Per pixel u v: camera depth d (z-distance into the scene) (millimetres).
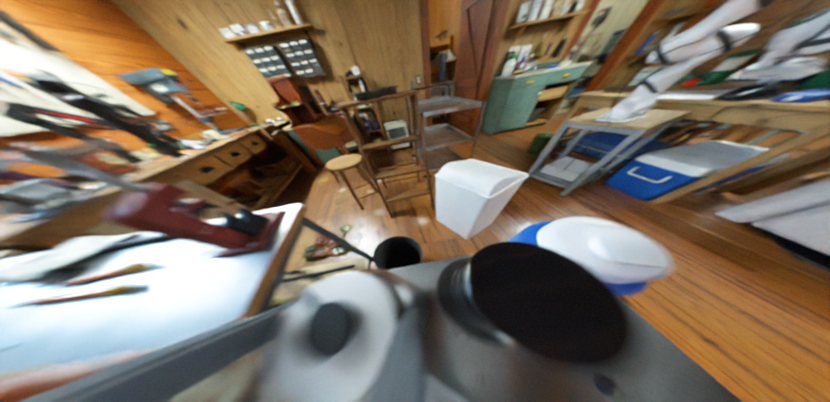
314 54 1624
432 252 1072
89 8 1138
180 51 1541
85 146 161
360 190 1838
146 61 1349
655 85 754
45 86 637
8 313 284
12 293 323
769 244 819
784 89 758
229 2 1356
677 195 988
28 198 492
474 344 213
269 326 81
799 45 552
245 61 1667
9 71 788
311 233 1395
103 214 644
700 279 750
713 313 658
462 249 1057
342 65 1816
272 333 83
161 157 1115
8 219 577
